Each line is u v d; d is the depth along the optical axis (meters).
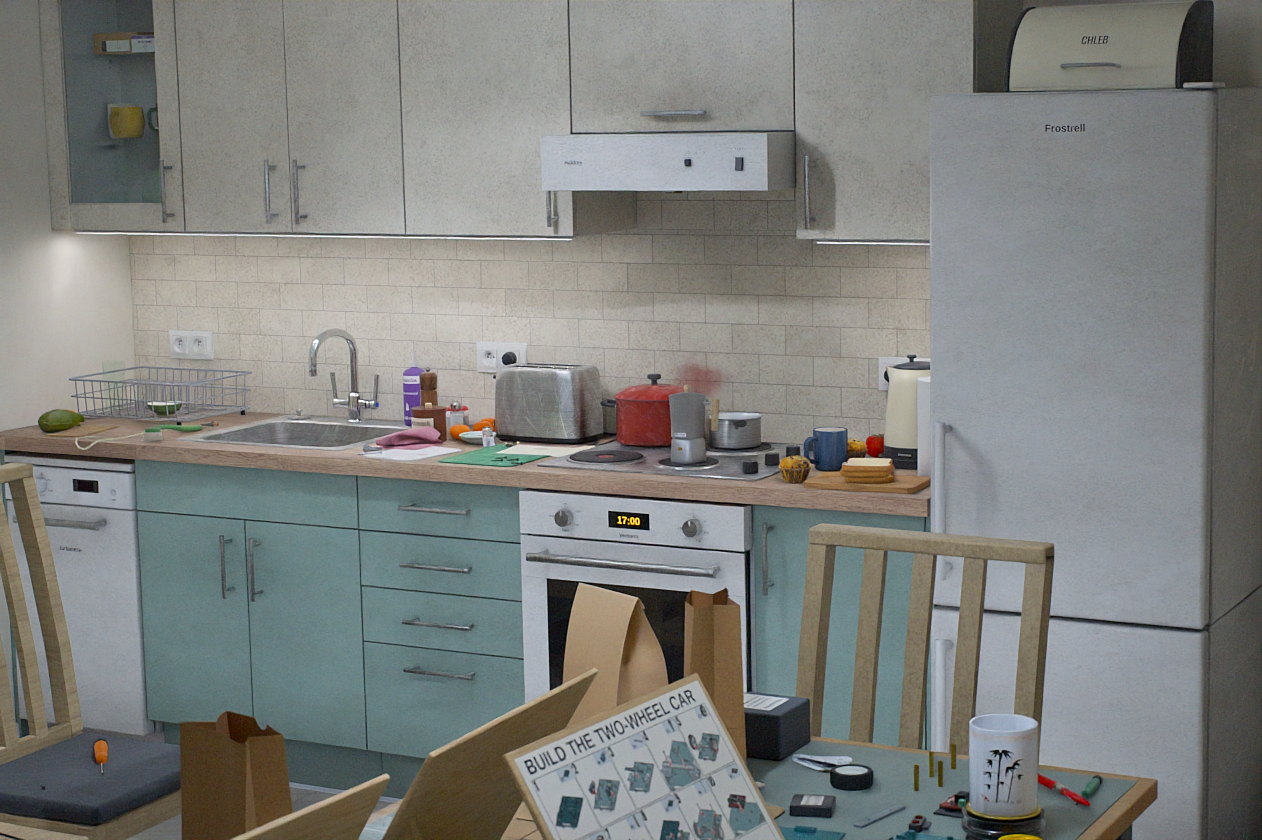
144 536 6.131
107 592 6.204
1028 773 3.209
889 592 5.113
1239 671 4.989
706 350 5.897
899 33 5.192
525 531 5.502
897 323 5.636
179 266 6.685
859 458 5.232
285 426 6.428
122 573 6.169
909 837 3.157
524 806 3.433
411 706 5.784
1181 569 4.708
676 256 5.903
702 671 3.482
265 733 2.886
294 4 5.974
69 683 4.937
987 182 4.796
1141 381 4.695
